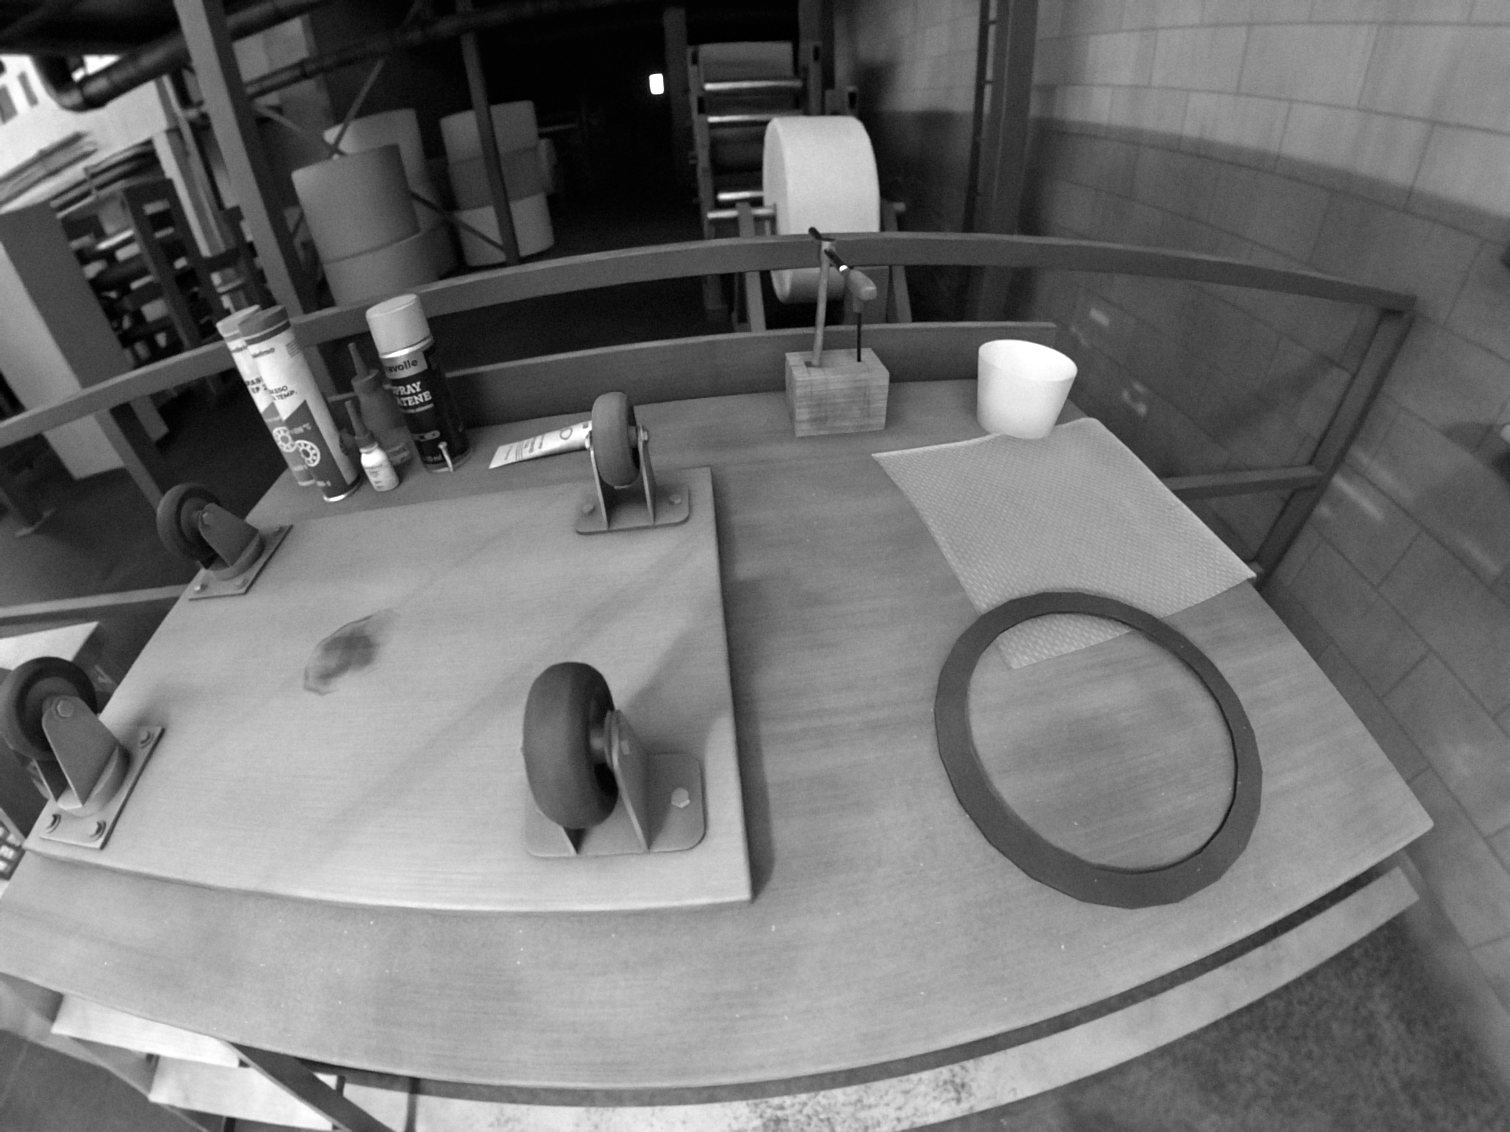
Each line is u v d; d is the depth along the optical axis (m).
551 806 0.217
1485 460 0.669
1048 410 0.579
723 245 0.664
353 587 0.450
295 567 0.475
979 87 2.151
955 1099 0.691
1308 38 0.791
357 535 0.508
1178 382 1.593
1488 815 0.638
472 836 0.286
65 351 2.052
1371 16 0.632
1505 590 0.642
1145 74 1.348
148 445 0.720
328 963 0.236
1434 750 0.783
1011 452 0.593
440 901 0.255
